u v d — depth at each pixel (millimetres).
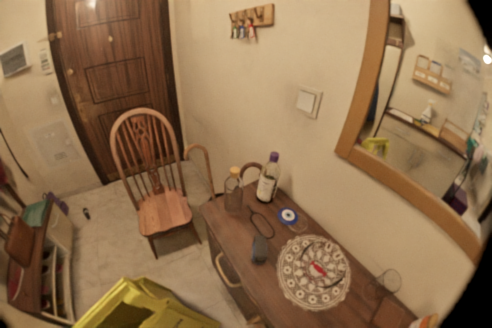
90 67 1128
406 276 221
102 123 1409
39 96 962
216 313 774
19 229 509
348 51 303
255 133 736
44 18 700
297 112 501
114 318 316
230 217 552
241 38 583
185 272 1009
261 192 574
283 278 369
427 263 172
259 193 586
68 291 638
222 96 911
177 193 1163
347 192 401
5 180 587
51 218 841
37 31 714
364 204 356
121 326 339
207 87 1055
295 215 538
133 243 1165
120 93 1379
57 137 1191
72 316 506
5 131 751
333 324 235
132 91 1429
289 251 437
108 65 1208
